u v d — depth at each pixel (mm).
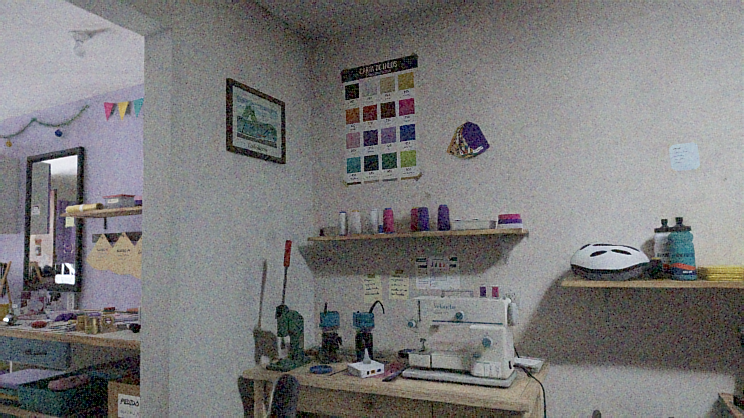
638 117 1839
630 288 1818
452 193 2153
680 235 1586
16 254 3672
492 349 1594
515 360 1844
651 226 1799
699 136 1748
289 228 2293
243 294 1981
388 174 2299
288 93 2348
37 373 2697
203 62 1852
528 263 1989
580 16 1954
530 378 1682
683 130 1771
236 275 1950
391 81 2320
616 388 1820
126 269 2993
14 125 3790
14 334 2332
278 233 2214
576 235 1913
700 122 1749
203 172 1821
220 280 1869
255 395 1896
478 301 1639
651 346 1777
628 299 1819
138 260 2949
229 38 1991
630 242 1827
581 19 1952
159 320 1661
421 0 2184
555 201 1956
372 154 2344
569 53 1965
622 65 1875
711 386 1689
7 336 2385
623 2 1886
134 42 2538
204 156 1830
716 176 1718
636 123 1841
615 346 1829
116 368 3088
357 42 2421
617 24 1891
